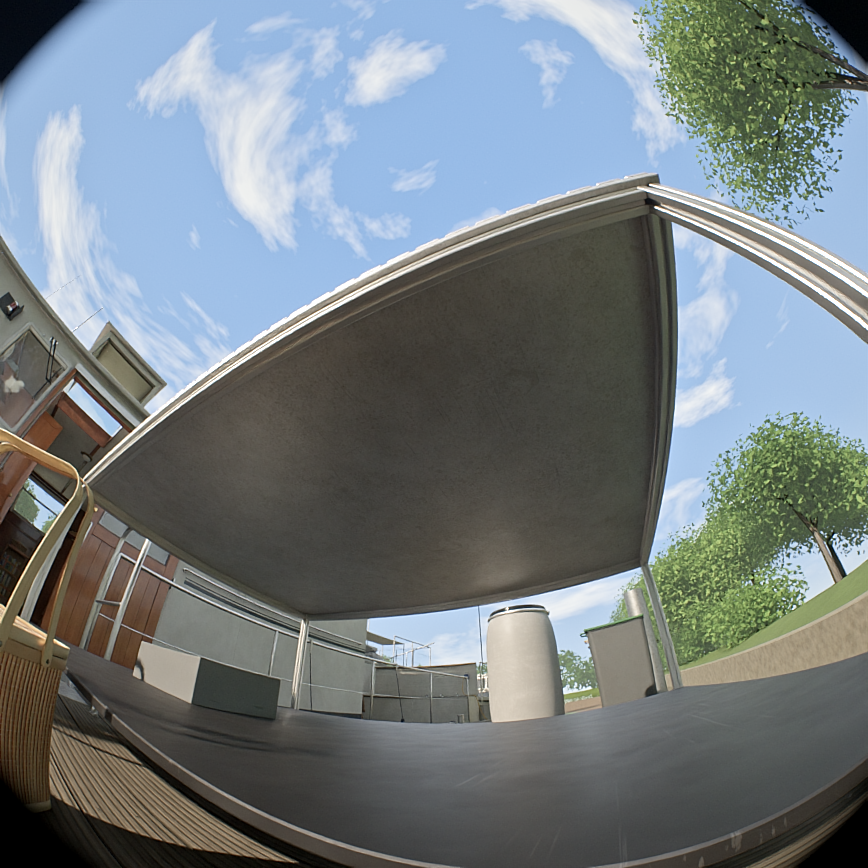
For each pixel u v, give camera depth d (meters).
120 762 0.314
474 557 1.022
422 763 0.267
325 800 0.124
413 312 0.462
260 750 0.226
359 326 0.475
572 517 0.869
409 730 0.696
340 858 0.066
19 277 1.204
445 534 0.908
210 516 0.866
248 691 0.568
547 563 1.088
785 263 0.160
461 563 1.053
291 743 0.306
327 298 0.441
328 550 0.987
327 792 0.140
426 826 0.099
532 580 1.202
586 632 2.024
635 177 0.321
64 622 1.168
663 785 0.098
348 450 0.662
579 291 0.437
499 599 1.274
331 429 0.620
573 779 0.156
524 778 0.181
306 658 3.107
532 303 0.453
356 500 0.786
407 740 0.476
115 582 1.660
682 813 0.061
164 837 0.147
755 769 0.066
